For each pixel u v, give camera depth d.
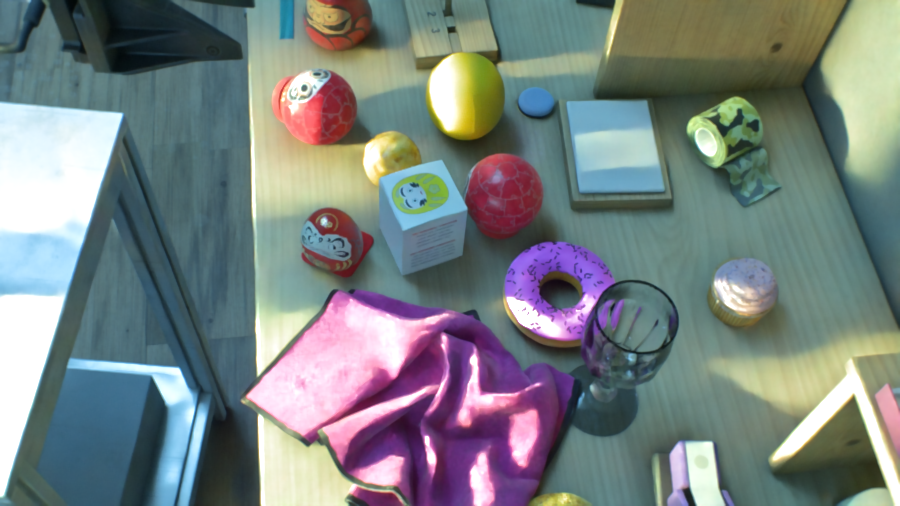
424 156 1.005
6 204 0.958
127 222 1.135
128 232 1.151
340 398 0.849
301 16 1.097
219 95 2.034
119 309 1.772
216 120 2.001
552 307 0.884
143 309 1.775
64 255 0.932
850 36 0.977
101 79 2.042
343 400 0.847
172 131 1.982
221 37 0.584
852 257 0.965
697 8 0.948
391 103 1.039
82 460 1.370
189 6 2.158
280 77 1.050
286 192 0.975
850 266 0.960
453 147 1.013
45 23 2.114
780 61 1.032
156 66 0.592
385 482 0.797
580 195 0.969
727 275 0.893
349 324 0.895
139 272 1.232
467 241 0.955
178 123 1.993
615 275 0.943
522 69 1.071
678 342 0.909
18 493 0.840
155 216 1.163
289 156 0.998
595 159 0.985
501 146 1.016
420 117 1.031
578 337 0.875
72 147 0.996
